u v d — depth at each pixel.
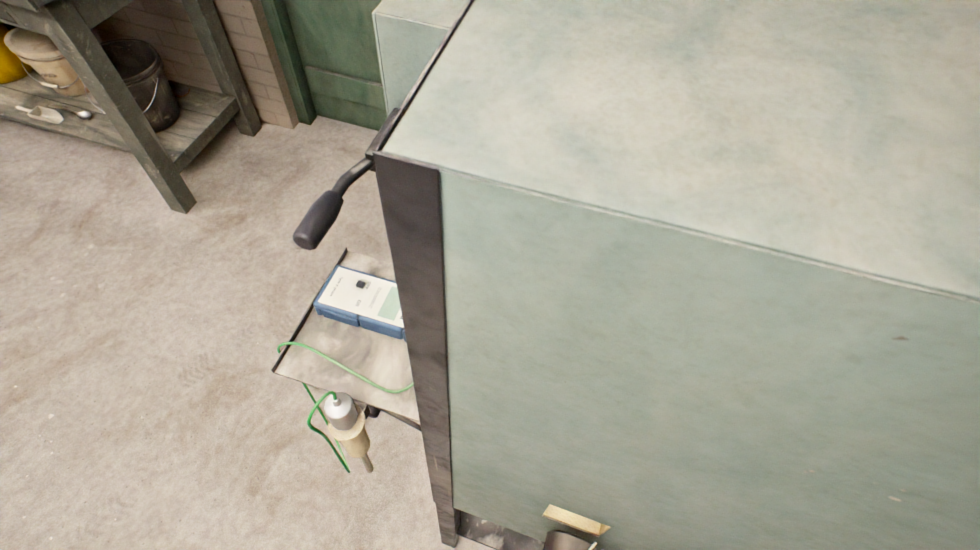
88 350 1.777
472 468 0.766
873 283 0.259
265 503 1.514
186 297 1.903
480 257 0.348
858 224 0.274
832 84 0.342
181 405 1.674
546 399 0.493
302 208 2.160
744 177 0.292
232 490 1.532
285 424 1.644
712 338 0.335
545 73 0.345
